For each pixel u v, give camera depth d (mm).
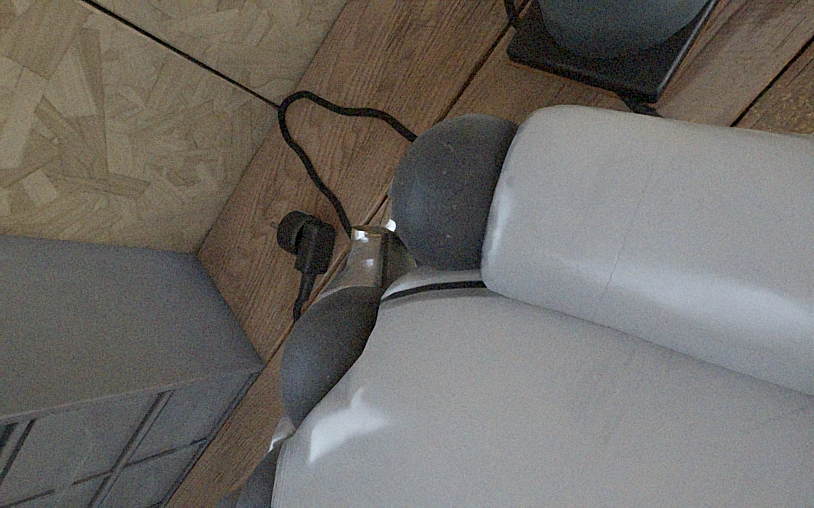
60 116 267
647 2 182
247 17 306
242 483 342
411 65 303
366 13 332
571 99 241
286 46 341
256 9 306
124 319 289
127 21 278
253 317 358
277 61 344
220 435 363
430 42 297
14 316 240
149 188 341
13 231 293
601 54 215
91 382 237
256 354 346
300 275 336
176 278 360
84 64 258
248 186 383
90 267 308
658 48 206
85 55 255
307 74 359
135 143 310
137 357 270
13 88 243
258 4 305
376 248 80
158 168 335
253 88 346
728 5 207
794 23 193
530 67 254
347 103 331
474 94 274
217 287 389
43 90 253
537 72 251
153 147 321
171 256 381
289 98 359
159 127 314
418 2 306
